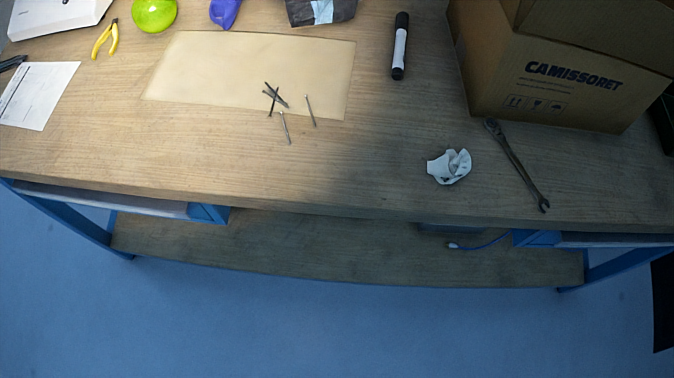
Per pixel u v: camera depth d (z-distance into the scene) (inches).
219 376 43.33
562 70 14.46
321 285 48.94
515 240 25.09
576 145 18.22
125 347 44.16
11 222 51.45
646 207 16.52
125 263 49.51
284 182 17.15
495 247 42.95
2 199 53.37
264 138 18.13
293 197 16.84
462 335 45.70
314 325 46.65
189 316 46.70
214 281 48.91
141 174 17.30
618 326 44.22
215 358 44.38
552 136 18.42
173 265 49.69
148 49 21.06
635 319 44.33
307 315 47.21
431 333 45.99
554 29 12.30
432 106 19.03
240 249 42.94
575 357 42.92
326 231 43.96
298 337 45.94
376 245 43.25
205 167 17.47
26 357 41.32
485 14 15.74
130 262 49.61
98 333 44.67
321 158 17.67
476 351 44.63
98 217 52.47
